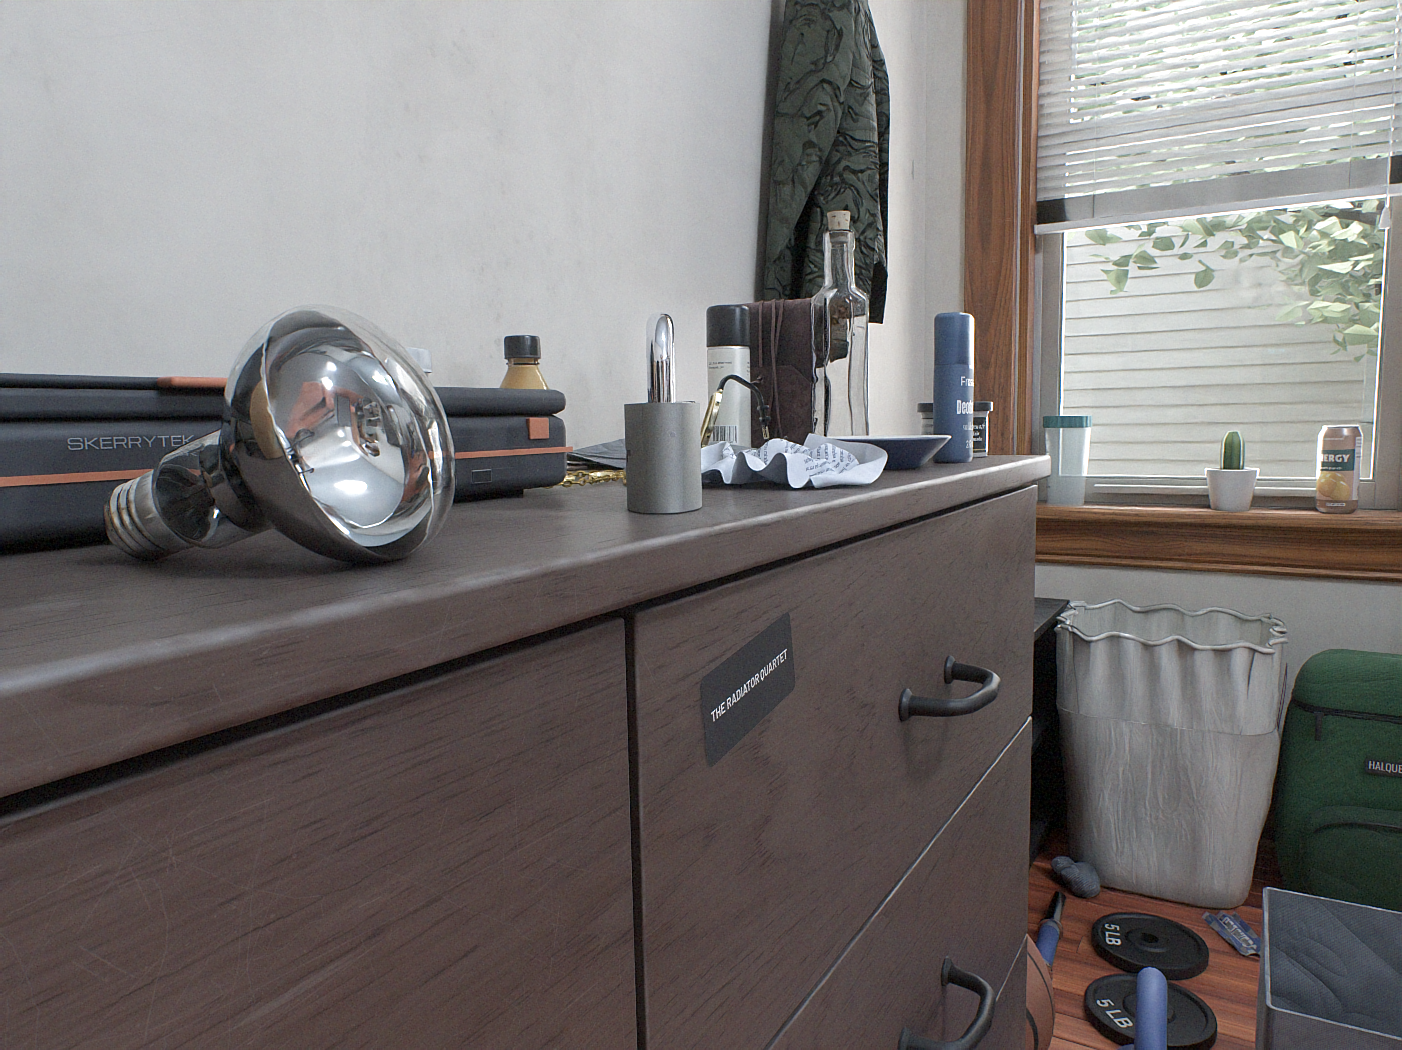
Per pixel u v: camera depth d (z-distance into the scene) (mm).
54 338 605
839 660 515
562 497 527
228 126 698
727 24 1308
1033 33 1915
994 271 1985
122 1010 194
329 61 769
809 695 482
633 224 1138
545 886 308
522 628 278
